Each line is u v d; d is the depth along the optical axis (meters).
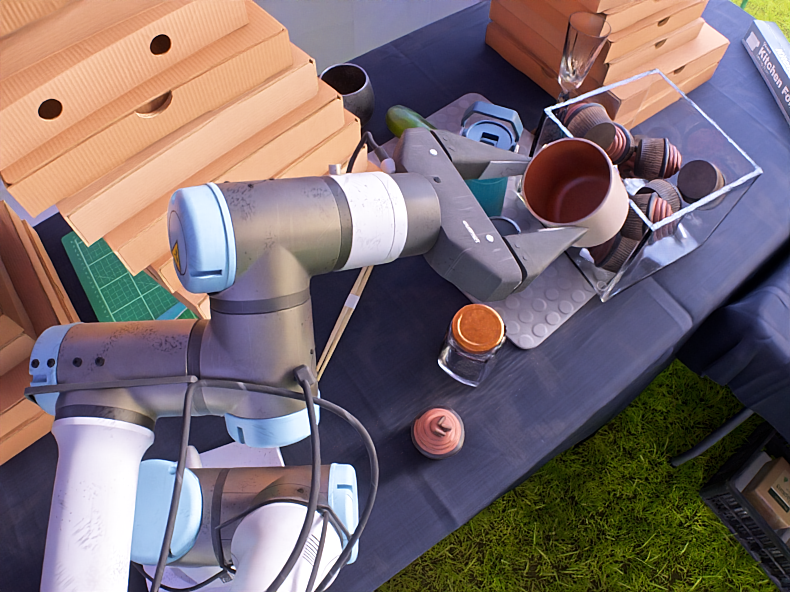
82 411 0.314
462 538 1.311
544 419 0.711
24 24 0.341
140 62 0.420
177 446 0.695
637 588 1.239
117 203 0.458
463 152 0.448
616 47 0.804
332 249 0.338
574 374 0.738
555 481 1.374
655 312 0.780
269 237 0.312
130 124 0.428
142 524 0.447
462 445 0.696
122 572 0.298
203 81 0.447
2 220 0.749
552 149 0.486
